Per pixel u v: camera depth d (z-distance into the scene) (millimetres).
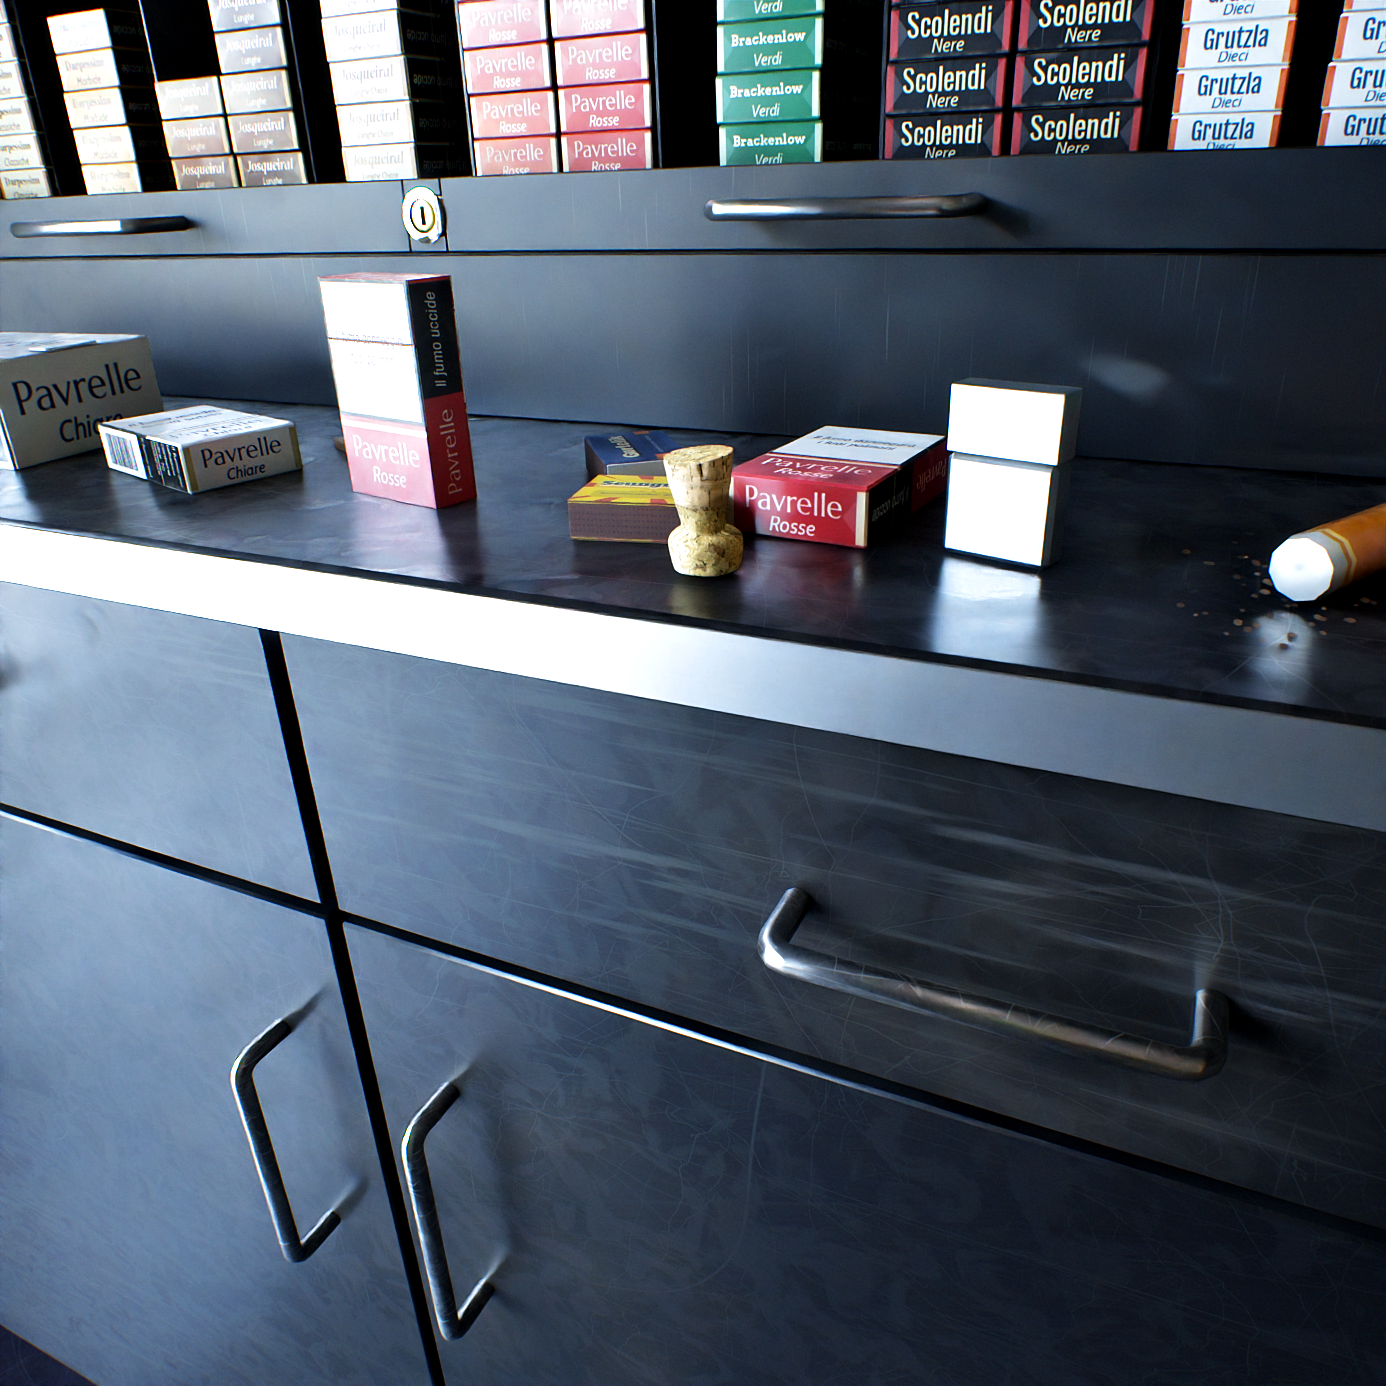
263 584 386
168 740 479
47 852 569
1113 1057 291
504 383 590
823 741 331
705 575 342
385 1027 498
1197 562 347
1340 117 430
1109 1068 335
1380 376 417
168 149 685
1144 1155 343
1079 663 279
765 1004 387
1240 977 303
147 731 484
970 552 358
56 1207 784
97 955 593
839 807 338
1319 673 269
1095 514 399
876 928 352
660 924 394
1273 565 312
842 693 302
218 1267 699
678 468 329
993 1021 304
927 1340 425
